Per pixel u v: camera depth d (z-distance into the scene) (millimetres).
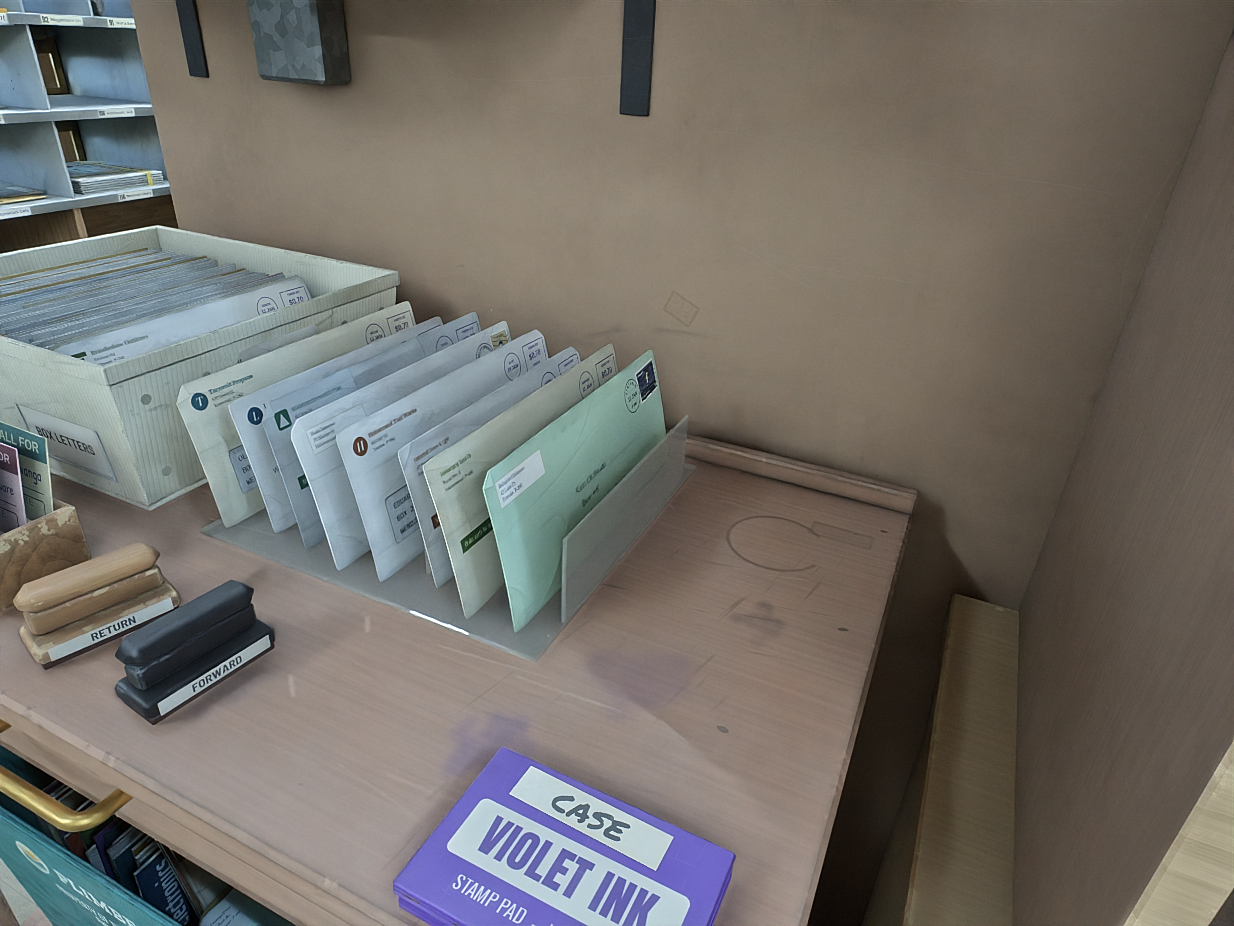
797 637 481
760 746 404
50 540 484
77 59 2049
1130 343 481
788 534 583
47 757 480
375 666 442
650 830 339
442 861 322
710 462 676
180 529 553
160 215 2423
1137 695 304
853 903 877
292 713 409
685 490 634
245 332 592
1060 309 545
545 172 673
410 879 314
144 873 698
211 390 532
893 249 577
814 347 633
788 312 631
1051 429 580
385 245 782
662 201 639
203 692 417
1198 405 323
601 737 405
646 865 324
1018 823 440
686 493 630
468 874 317
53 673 426
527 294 733
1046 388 570
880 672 734
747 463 660
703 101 592
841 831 839
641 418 598
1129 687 316
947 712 526
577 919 303
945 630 621
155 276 736
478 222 724
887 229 573
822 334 626
